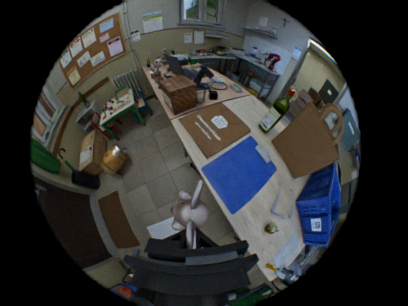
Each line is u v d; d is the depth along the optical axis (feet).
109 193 3.112
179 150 4.106
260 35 2.453
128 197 3.148
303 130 0.778
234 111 1.735
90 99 3.020
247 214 0.972
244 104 1.863
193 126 1.511
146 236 2.501
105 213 2.635
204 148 1.346
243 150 1.356
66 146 1.843
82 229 1.212
